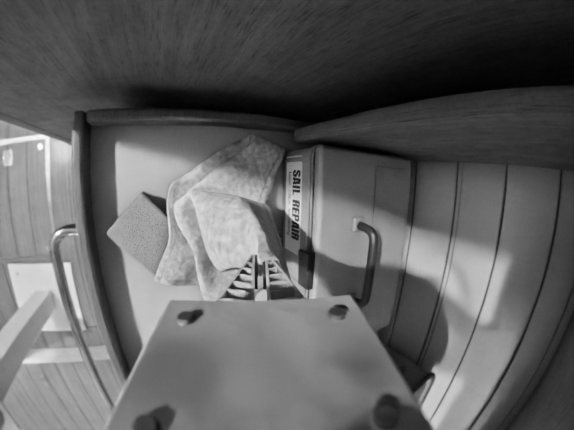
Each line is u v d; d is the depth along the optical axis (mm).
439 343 393
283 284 139
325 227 278
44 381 815
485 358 298
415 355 444
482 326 314
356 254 312
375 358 56
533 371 211
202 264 279
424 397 345
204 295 299
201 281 287
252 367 54
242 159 284
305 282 288
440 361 385
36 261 790
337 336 66
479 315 325
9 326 500
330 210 277
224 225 211
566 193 189
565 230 193
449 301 381
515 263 268
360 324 70
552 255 212
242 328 69
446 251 389
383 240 333
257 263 165
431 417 382
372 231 277
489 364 289
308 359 57
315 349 61
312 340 64
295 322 73
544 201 222
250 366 55
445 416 347
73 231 225
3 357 371
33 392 769
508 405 233
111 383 1035
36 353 794
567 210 189
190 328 67
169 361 53
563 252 195
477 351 315
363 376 50
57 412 848
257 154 294
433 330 410
